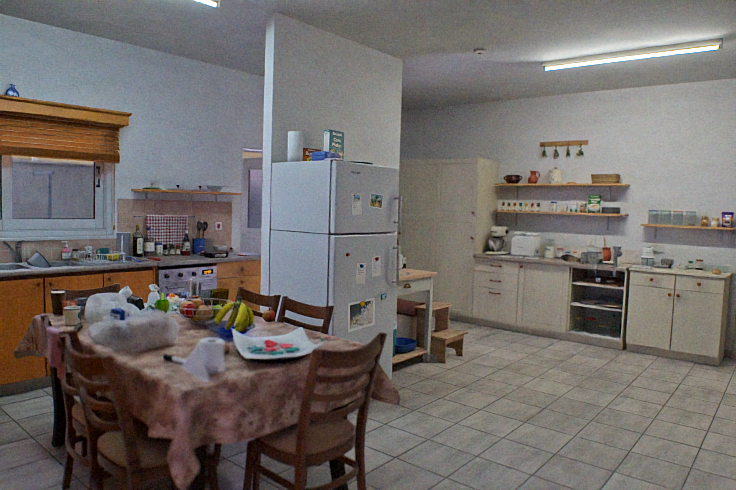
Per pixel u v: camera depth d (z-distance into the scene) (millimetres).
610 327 6193
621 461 3083
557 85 6021
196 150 5481
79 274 4109
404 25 4209
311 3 3795
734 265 5371
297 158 3897
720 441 3358
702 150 5527
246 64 5539
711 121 5461
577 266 5825
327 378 2138
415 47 4789
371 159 4958
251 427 2115
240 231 5976
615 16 3806
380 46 4793
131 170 4965
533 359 5243
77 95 4540
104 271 4260
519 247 6461
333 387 2472
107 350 2372
